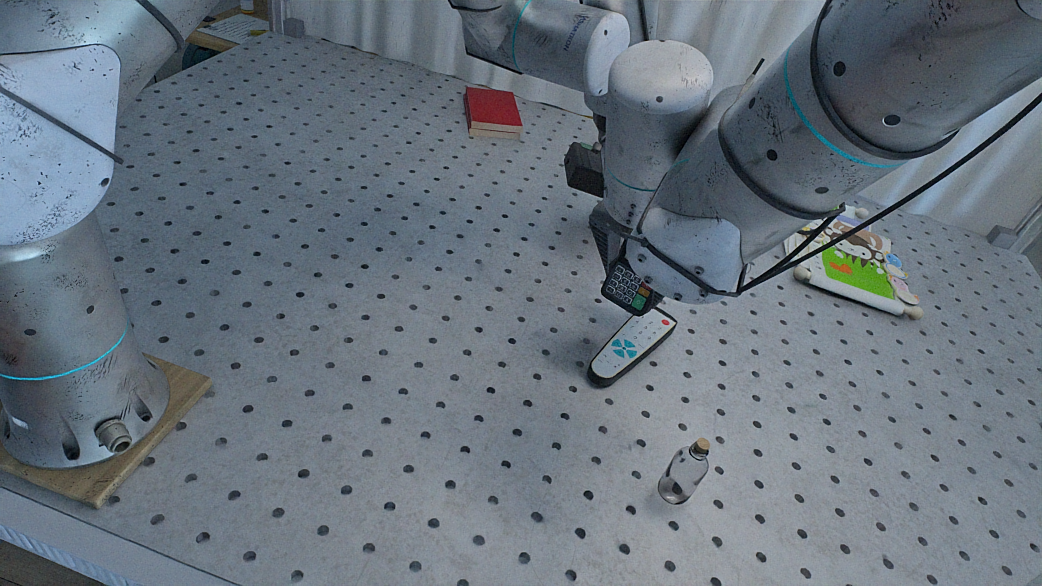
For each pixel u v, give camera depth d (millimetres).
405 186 1137
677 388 869
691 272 513
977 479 838
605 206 731
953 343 1074
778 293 1089
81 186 413
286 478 663
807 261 1153
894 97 317
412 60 1573
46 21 366
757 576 673
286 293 874
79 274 520
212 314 820
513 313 927
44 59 367
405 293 918
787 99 369
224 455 671
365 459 698
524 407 795
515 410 789
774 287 1101
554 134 1411
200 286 855
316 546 614
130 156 1057
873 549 725
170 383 711
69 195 411
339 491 663
